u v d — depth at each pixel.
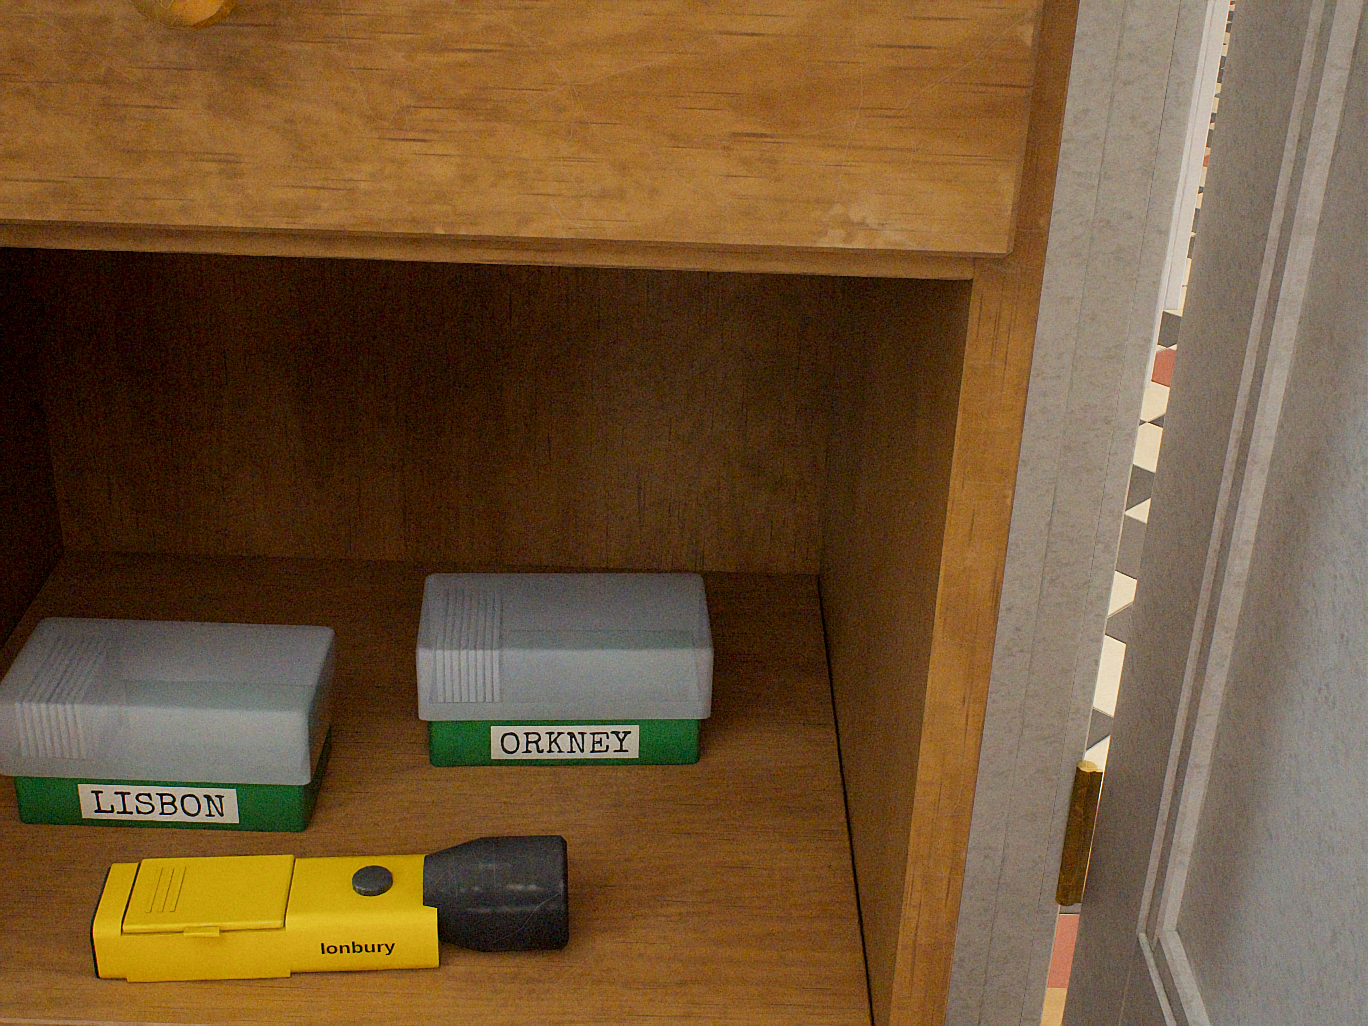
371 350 0.842
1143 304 0.845
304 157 0.432
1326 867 0.670
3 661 0.797
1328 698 0.674
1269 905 0.731
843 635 0.765
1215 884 0.802
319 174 0.434
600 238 0.440
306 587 0.865
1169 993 0.829
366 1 0.415
